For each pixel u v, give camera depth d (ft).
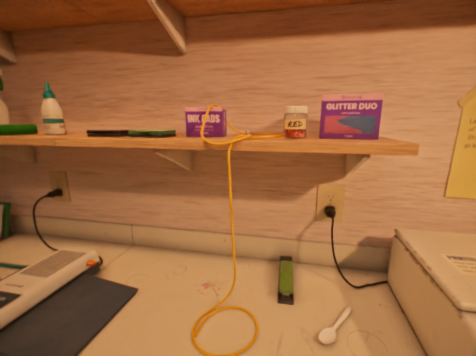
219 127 2.051
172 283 2.330
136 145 1.873
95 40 2.610
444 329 1.413
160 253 2.854
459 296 1.341
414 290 1.782
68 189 3.105
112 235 3.077
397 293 2.070
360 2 2.053
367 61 2.163
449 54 2.036
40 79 2.845
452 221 2.317
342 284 2.315
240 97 2.447
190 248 2.894
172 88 2.562
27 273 2.061
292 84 2.326
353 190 2.432
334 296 2.157
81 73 2.727
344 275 2.450
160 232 2.927
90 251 2.418
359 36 2.133
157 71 2.554
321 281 2.358
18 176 3.230
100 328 1.794
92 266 2.391
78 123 2.876
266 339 1.734
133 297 2.146
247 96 2.431
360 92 2.228
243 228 2.760
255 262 2.673
